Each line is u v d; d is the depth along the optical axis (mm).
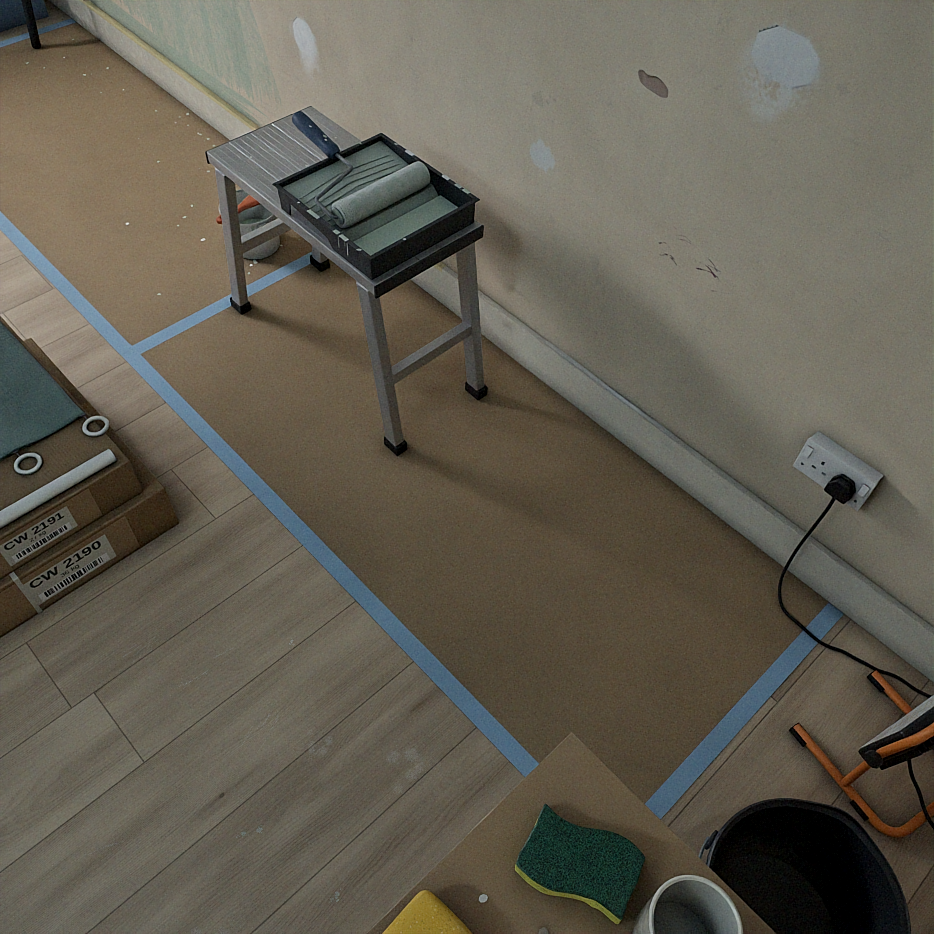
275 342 2312
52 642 1778
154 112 2936
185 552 1917
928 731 1394
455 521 1993
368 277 1734
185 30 2712
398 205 1842
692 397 1900
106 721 1684
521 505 2027
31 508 1659
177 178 2723
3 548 1656
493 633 1828
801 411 1691
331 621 1831
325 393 2211
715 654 1819
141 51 2991
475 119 1933
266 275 2469
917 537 1647
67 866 1527
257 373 2243
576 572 1925
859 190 1358
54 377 1877
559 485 2066
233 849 1554
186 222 2596
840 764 1691
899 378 1488
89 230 2556
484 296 2270
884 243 1375
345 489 2035
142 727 1680
